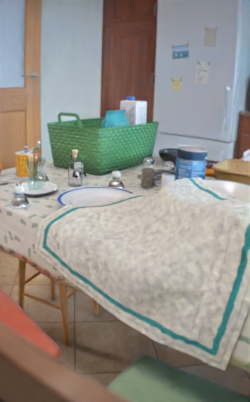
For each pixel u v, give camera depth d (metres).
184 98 2.706
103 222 0.705
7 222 0.806
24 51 2.368
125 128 1.123
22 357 0.168
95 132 1.042
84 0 2.894
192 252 0.524
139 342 1.443
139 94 3.065
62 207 0.815
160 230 0.638
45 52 2.716
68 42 2.878
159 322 0.564
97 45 3.157
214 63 2.484
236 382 1.205
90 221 0.705
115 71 3.168
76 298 1.750
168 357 1.353
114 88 3.219
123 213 0.735
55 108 2.941
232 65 2.403
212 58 2.483
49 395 0.155
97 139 1.048
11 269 1.994
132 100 1.254
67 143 1.126
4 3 2.167
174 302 0.544
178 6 2.538
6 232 0.815
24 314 0.873
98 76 3.264
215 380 1.221
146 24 2.852
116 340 1.452
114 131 1.081
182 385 0.662
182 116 2.754
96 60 3.193
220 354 0.500
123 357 1.350
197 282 0.514
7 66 2.320
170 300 0.547
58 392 0.150
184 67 2.641
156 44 2.743
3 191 0.919
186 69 2.635
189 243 0.529
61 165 1.176
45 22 2.637
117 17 3.018
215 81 2.514
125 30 2.995
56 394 0.151
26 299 1.714
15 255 0.810
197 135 2.711
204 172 0.978
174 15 2.579
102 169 1.093
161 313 0.562
